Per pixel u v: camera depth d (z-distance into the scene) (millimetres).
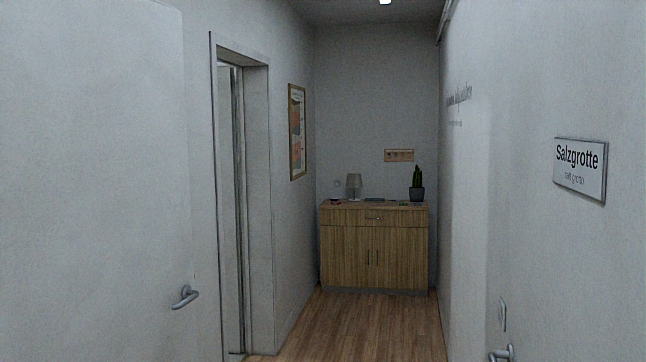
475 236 2029
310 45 4495
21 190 1036
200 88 2120
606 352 620
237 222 3282
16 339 1032
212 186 2256
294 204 3896
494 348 1575
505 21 1427
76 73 1174
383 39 4533
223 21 2379
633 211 548
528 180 1025
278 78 3393
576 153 722
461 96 2592
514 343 1149
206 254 2193
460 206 2610
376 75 4583
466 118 2365
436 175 4600
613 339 599
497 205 1537
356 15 4153
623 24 576
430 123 4552
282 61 3498
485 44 1795
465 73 2417
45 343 1103
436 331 3698
